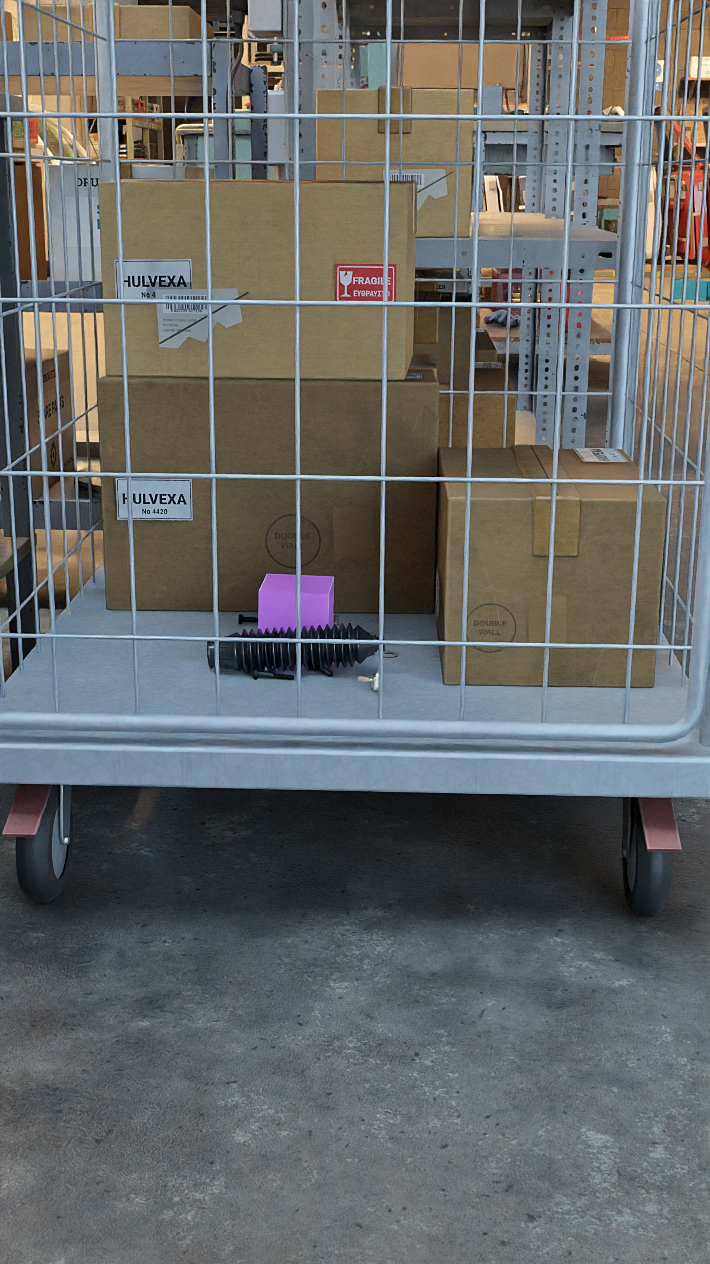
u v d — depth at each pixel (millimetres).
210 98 15965
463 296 2359
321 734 1380
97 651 1665
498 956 1410
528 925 1469
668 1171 1106
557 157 3177
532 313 3858
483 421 2196
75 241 2384
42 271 2676
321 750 1382
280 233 1705
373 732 1375
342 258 1708
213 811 1728
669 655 1631
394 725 1374
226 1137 1142
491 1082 1213
